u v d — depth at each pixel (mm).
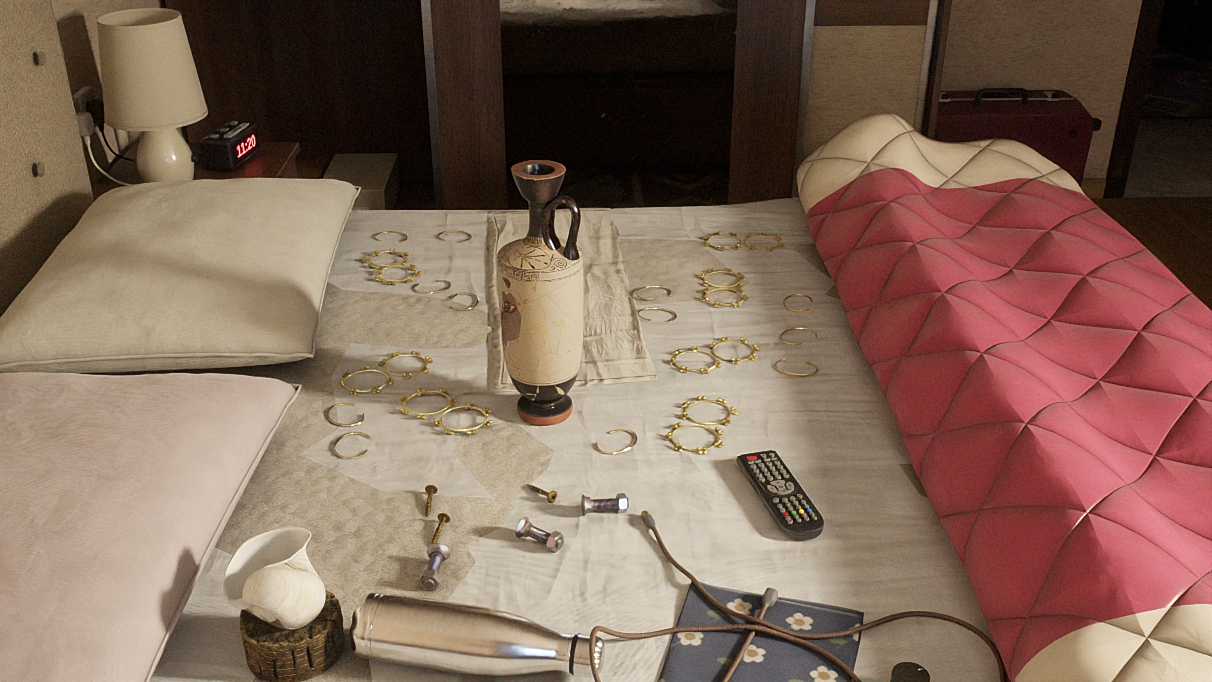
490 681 1240
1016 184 2208
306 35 3673
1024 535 1299
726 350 1874
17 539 1221
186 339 1726
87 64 2587
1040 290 1861
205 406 1488
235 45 3589
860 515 1494
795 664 1259
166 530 1279
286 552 1275
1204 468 1421
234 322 1734
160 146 2449
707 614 1328
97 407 1450
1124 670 1082
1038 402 1484
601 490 1541
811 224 2211
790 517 1462
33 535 1227
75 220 2294
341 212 2170
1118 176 3995
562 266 1552
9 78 2023
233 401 1520
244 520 1481
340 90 3756
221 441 1442
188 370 1814
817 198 2245
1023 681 1159
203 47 3278
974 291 1779
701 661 1263
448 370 1817
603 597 1356
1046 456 1371
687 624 1314
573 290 1579
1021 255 1975
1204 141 4562
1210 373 1583
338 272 2129
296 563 1234
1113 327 1719
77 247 1897
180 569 1267
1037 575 1246
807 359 1849
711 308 2004
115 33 2306
